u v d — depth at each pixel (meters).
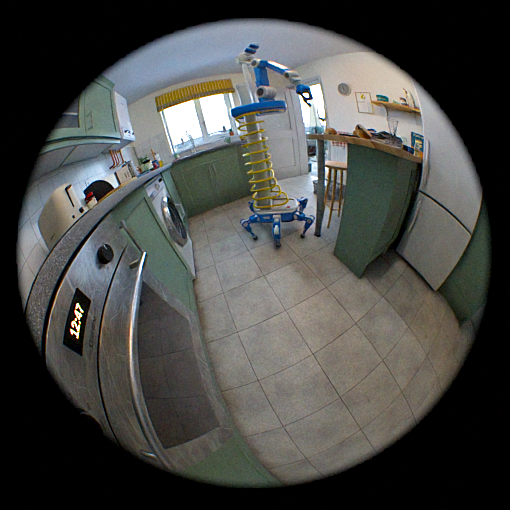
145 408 0.079
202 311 0.974
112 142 0.537
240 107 0.655
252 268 1.193
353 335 0.657
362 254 0.822
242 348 0.751
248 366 0.666
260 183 1.118
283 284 1.032
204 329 0.870
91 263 0.168
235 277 1.156
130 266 0.307
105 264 0.213
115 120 0.460
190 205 1.984
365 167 0.537
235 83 1.292
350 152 0.570
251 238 1.479
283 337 0.762
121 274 0.263
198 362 0.422
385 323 0.625
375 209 0.603
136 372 0.121
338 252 1.067
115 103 0.355
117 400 0.065
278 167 2.568
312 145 4.470
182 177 1.691
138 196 0.536
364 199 0.648
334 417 0.327
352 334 0.663
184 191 1.823
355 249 0.873
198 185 1.862
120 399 0.072
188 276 0.955
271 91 0.585
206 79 1.082
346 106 0.973
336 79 0.695
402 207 0.633
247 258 1.285
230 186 2.057
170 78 0.710
